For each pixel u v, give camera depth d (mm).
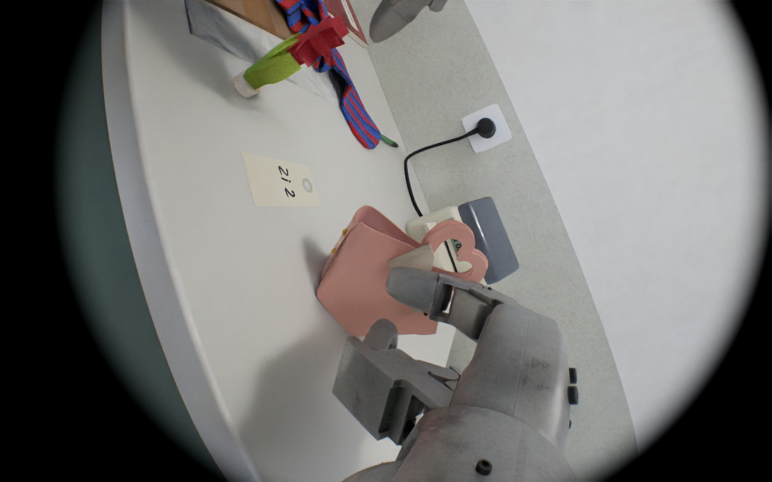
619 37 610
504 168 662
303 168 279
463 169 683
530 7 656
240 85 230
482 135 649
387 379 114
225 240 172
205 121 191
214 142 192
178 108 174
